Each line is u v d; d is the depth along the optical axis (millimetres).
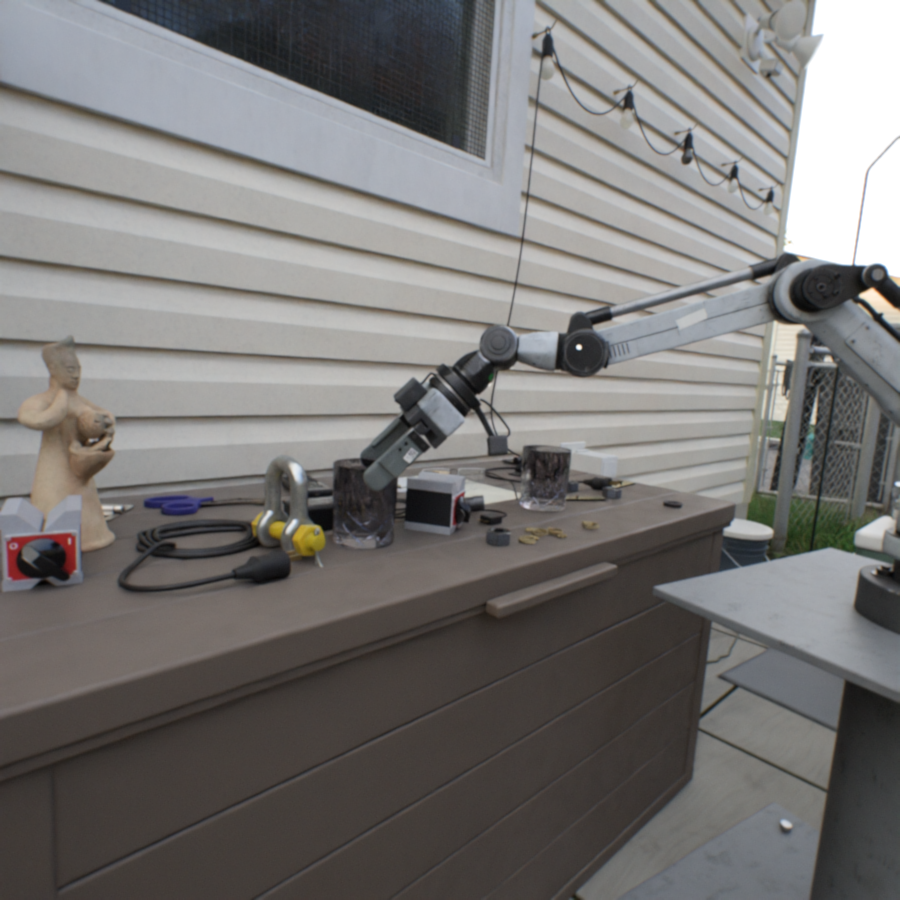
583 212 1728
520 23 1446
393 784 624
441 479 837
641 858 1013
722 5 2109
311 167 1127
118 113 902
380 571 644
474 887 751
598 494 1130
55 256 876
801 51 2264
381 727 601
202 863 485
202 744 470
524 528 855
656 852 1028
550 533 827
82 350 926
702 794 1179
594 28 1645
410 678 619
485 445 1579
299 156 1108
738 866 993
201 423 1068
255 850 518
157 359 1001
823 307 631
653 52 1876
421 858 672
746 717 1461
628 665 956
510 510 958
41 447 638
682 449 2393
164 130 949
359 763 587
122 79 899
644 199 1940
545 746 819
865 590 705
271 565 588
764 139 2526
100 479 959
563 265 1706
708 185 2226
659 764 1098
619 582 897
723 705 1508
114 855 435
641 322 714
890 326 655
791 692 1583
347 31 2980
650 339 715
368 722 588
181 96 958
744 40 2254
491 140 1455
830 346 666
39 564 526
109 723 405
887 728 676
